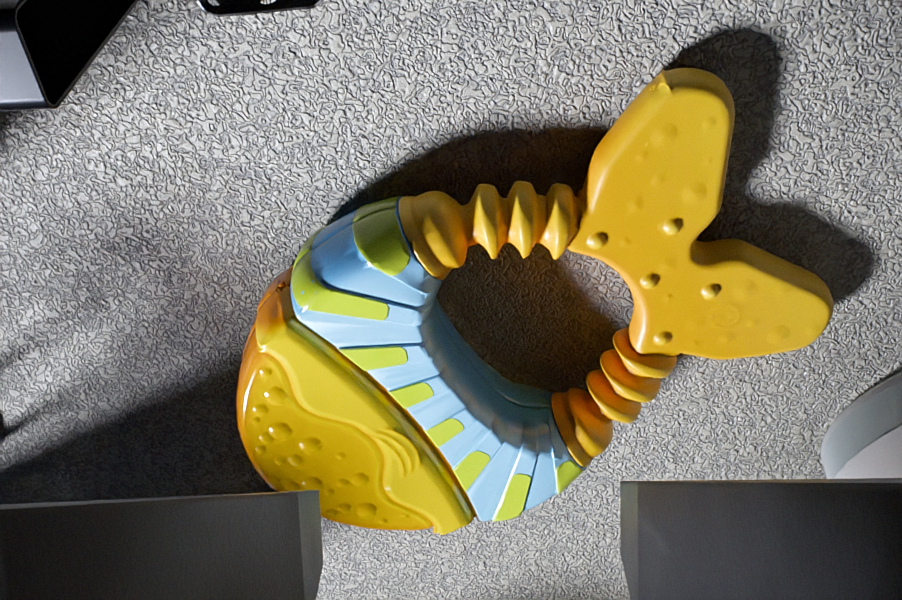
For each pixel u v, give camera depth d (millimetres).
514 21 192
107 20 141
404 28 194
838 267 223
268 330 212
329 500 241
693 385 247
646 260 210
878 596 69
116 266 233
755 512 88
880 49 191
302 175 215
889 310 230
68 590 74
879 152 205
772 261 215
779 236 219
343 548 294
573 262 226
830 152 206
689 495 104
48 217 226
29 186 221
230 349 248
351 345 213
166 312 241
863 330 234
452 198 208
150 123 210
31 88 122
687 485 105
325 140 210
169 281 235
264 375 217
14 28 117
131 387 257
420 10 191
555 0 189
